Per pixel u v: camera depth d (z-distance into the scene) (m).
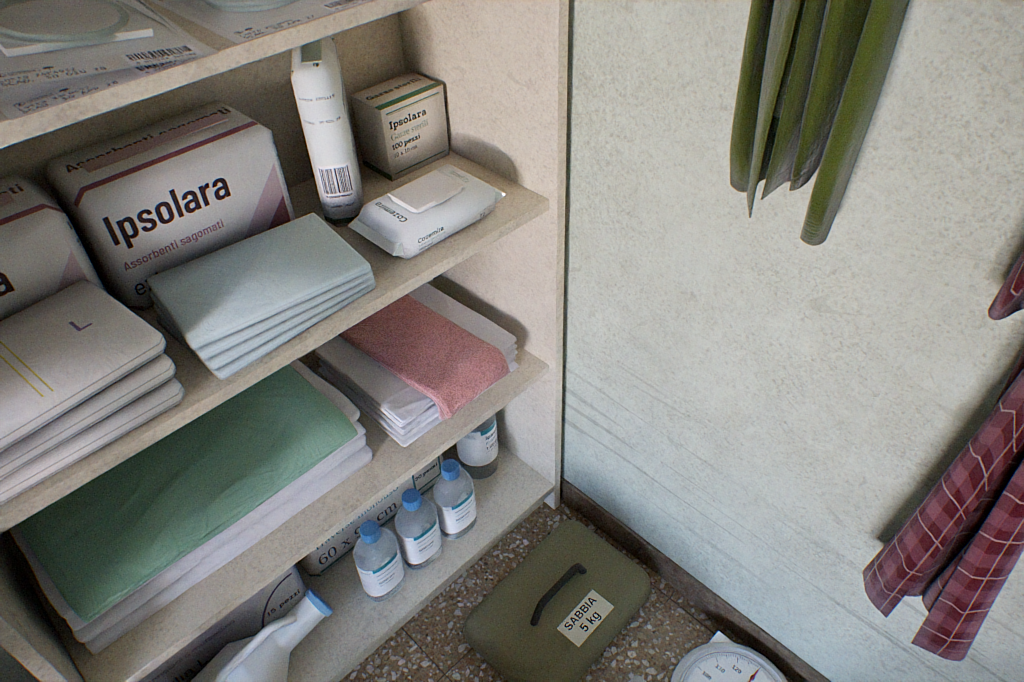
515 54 0.975
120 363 0.723
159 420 0.778
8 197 0.793
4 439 0.663
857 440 0.935
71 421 0.709
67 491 0.731
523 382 1.271
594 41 0.918
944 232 0.725
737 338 0.996
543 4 0.898
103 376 0.714
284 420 1.046
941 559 0.829
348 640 1.293
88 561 0.886
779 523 1.126
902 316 0.803
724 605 1.340
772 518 1.132
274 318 0.833
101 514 0.940
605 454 1.391
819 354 0.910
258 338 0.830
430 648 1.367
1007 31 0.606
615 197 1.029
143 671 0.929
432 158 1.157
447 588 1.455
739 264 0.930
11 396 0.684
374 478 1.131
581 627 1.299
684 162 0.912
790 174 0.748
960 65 0.642
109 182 0.812
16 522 0.707
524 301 1.258
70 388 0.696
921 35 0.653
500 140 1.088
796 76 0.650
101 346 0.732
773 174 0.722
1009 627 0.910
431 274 0.966
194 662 1.199
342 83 0.995
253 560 1.033
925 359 0.809
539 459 1.513
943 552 0.818
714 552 1.292
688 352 1.081
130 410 0.753
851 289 0.832
